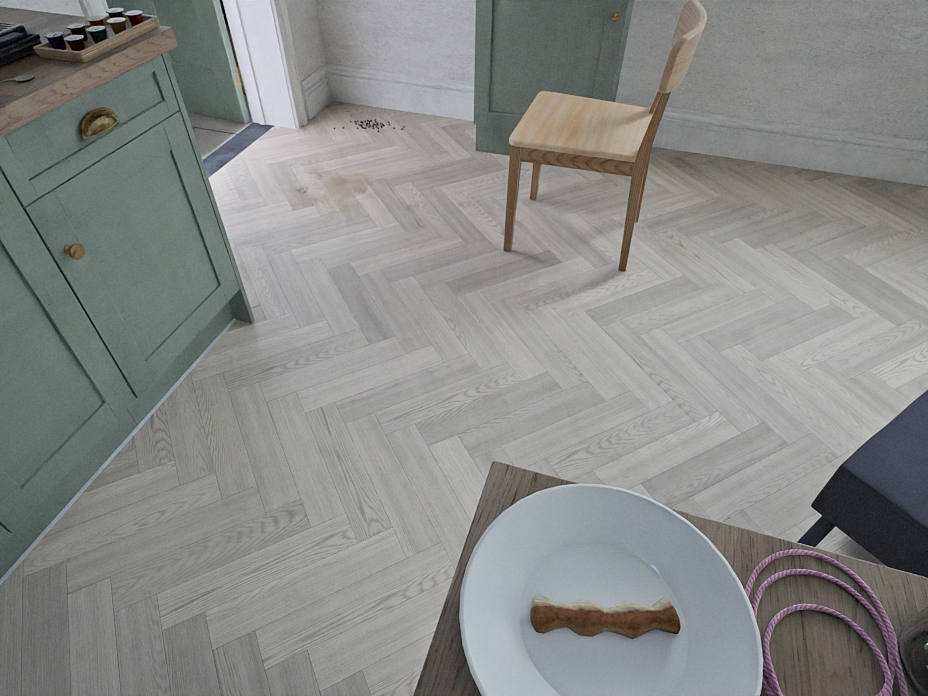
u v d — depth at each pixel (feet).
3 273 3.722
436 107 10.223
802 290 6.935
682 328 6.456
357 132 9.839
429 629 4.199
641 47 8.660
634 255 7.412
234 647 4.107
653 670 1.269
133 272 4.734
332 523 4.780
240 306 6.327
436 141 9.619
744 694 1.195
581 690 1.241
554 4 7.518
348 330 6.406
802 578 1.433
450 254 7.407
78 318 4.300
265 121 10.014
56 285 4.069
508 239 7.308
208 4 8.748
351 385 5.840
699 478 5.099
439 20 9.284
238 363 6.046
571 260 7.331
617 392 5.793
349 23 9.760
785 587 1.417
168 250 5.050
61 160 3.920
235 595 4.363
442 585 4.424
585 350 6.206
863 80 8.089
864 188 8.619
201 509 4.863
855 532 3.755
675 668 1.272
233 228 7.795
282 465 5.172
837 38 7.862
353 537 4.695
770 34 8.063
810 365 6.068
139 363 4.982
